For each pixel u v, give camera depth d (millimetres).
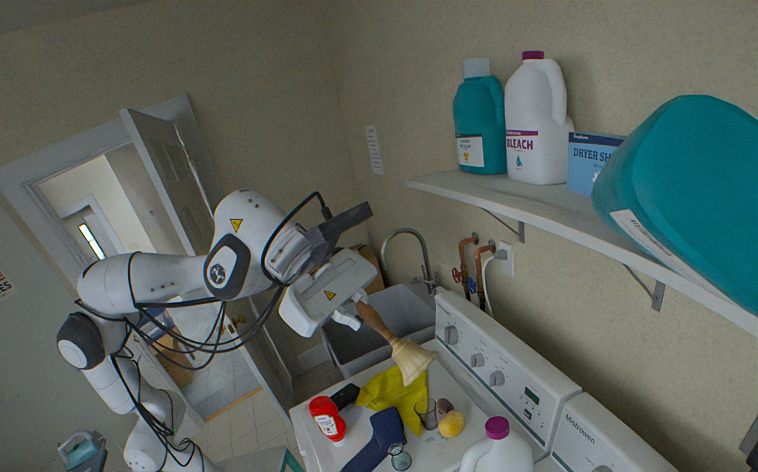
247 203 370
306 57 1179
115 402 510
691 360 714
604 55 429
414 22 670
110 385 483
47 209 804
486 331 1003
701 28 298
